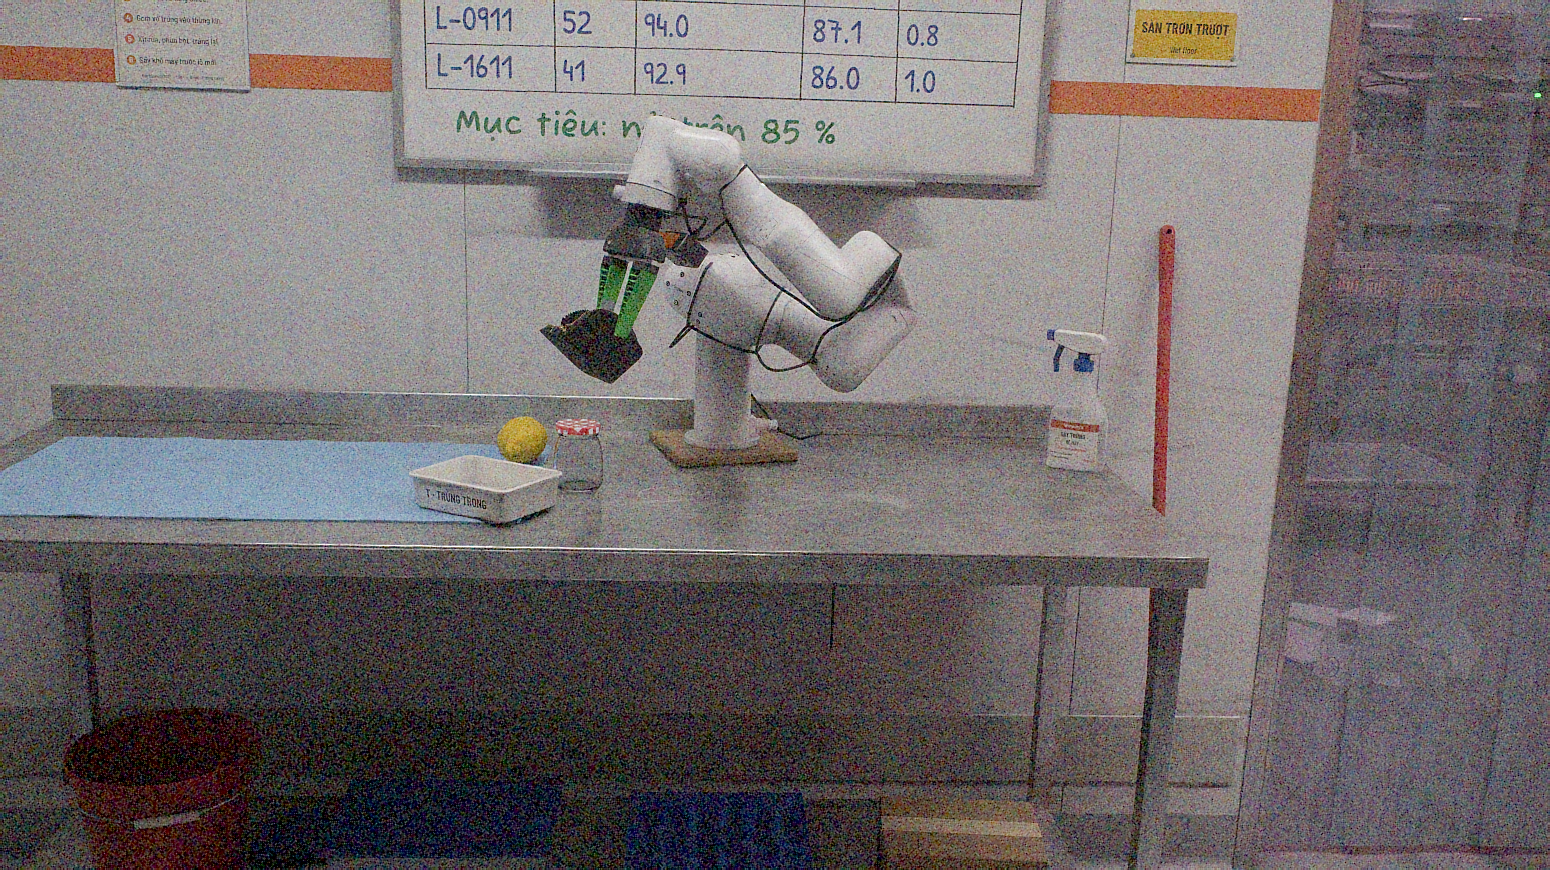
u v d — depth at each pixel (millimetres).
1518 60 6763
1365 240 6740
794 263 2075
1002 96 2522
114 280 2536
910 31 2489
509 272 2567
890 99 2514
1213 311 2647
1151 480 2718
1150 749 2036
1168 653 2003
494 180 2528
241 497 2055
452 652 2729
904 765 2822
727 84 2494
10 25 2429
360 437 2446
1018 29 2497
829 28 2481
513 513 1977
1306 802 3208
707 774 2806
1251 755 2858
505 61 2467
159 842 2197
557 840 2543
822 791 2835
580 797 2702
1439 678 3944
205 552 1868
